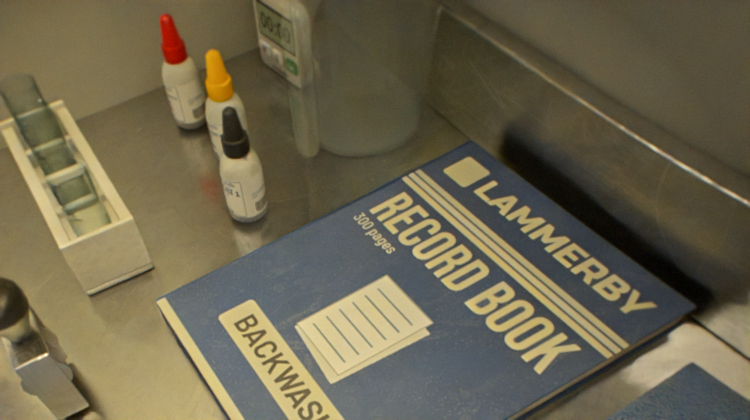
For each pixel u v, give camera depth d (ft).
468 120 1.662
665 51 1.187
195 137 1.830
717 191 1.151
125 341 1.449
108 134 1.880
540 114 1.429
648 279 1.308
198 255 1.575
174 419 1.320
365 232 1.473
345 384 1.251
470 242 1.418
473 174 1.535
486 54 1.498
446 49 1.617
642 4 1.193
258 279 1.430
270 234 1.588
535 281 1.338
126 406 1.351
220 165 1.505
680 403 1.194
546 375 1.212
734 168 1.167
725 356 1.261
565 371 1.213
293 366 1.289
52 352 1.254
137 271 1.548
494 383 1.215
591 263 1.347
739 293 1.203
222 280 1.440
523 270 1.358
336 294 1.381
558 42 1.371
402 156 1.689
